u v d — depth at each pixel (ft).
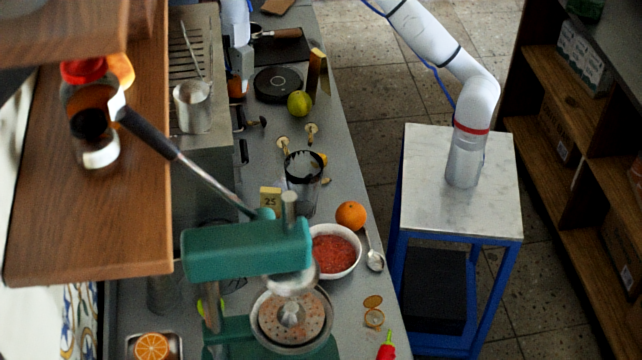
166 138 2.996
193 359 4.474
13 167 3.002
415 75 11.309
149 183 3.005
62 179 3.012
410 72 11.361
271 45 6.814
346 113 10.629
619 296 7.876
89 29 1.944
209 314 3.650
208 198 4.670
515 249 5.951
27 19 1.984
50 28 1.949
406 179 6.288
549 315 8.169
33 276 2.660
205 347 4.459
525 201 9.446
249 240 3.279
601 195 8.187
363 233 5.235
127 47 3.690
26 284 2.688
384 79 11.219
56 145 3.160
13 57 1.936
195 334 4.606
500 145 6.619
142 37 3.721
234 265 3.297
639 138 7.541
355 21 12.353
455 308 7.279
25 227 2.817
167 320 4.675
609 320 7.646
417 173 6.342
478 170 6.106
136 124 2.868
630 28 7.270
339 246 5.025
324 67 6.085
